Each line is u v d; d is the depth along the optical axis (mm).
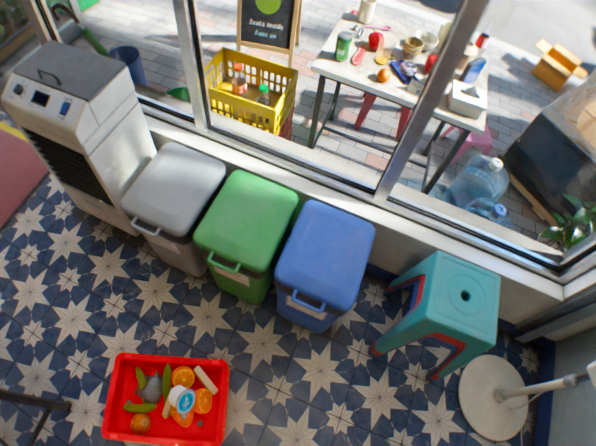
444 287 1192
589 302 1230
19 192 1854
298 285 1188
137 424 1292
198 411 1348
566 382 1093
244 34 2417
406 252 1527
